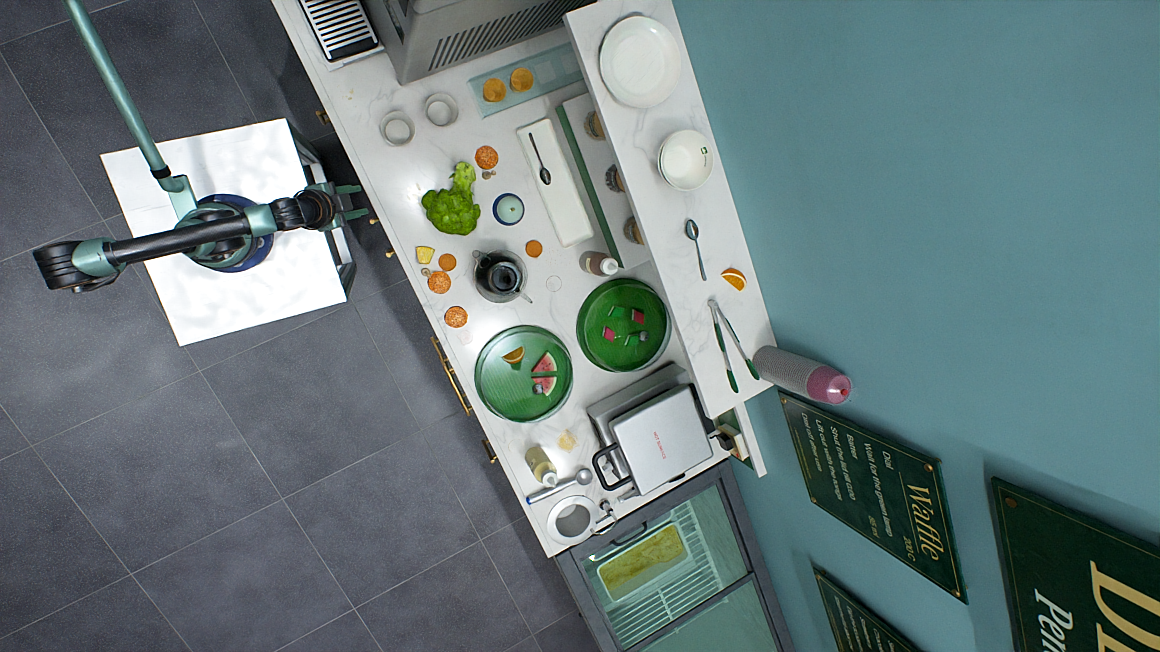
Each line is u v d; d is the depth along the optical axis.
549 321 1.629
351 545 2.480
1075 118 0.606
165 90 1.976
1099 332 0.683
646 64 1.133
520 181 1.531
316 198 1.001
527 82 1.440
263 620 2.426
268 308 1.393
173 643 2.332
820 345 1.212
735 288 1.304
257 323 1.392
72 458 2.100
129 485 2.175
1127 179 0.587
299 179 1.360
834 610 1.695
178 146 1.275
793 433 1.439
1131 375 0.670
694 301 1.279
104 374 2.081
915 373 0.995
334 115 1.368
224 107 2.038
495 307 1.575
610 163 1.510
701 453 1.640
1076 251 0.666
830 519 1.518
